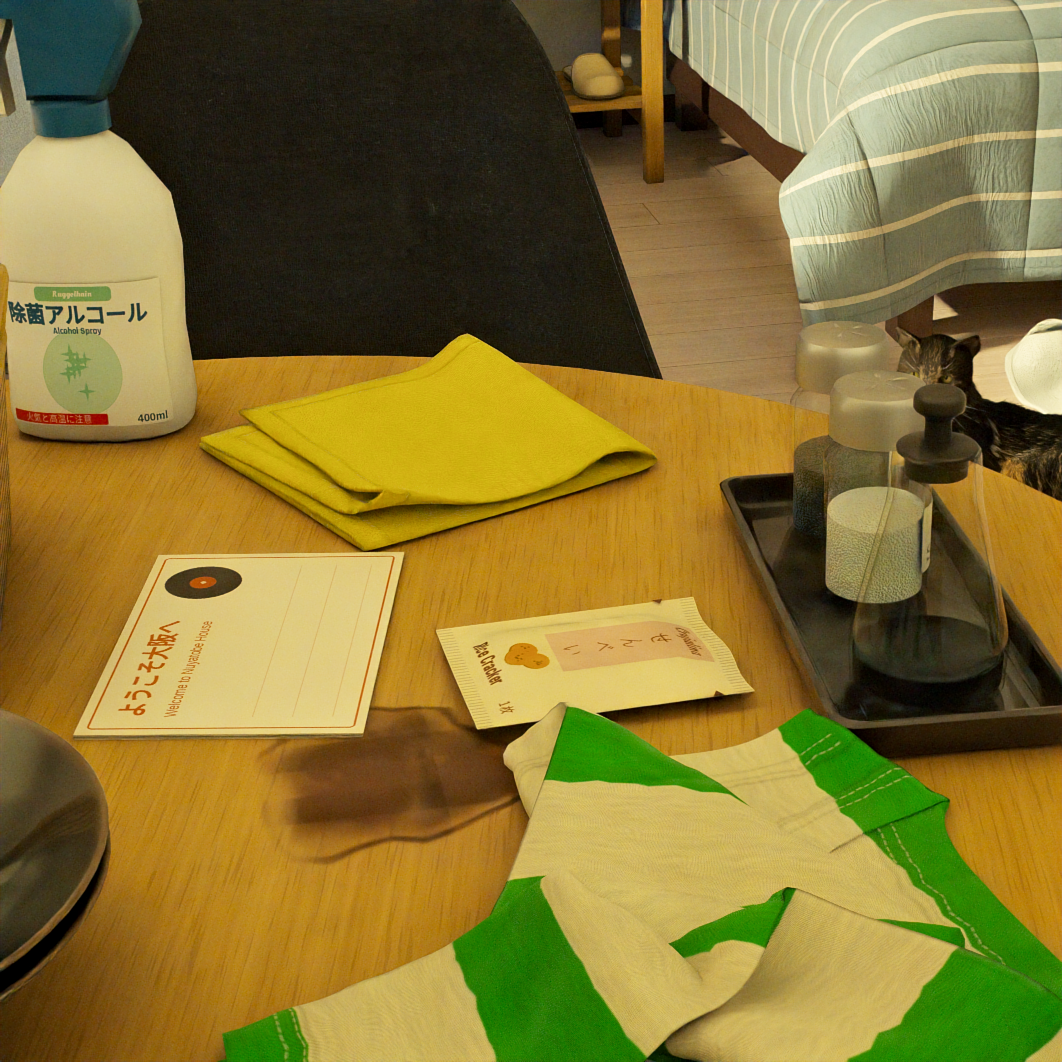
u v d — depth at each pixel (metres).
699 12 3.958
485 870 0.658
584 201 1.344
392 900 0.645
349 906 0.643
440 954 0.598
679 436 0.980
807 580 0.828
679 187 4.105
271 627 0.811
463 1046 0.568
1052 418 2.678
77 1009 0.601
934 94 3.045
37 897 0.574
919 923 0.595
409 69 1.348
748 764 0.706
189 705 0.757
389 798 0.698
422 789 0.703
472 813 0.689
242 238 1.377
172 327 0.983
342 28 1.342
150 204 0.958
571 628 0.783
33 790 0.615
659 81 4.057
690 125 4.505
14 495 0.943
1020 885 0.641
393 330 1.399
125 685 0.772
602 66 4.182
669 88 4.567
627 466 0.941
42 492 0.945
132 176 0.957
